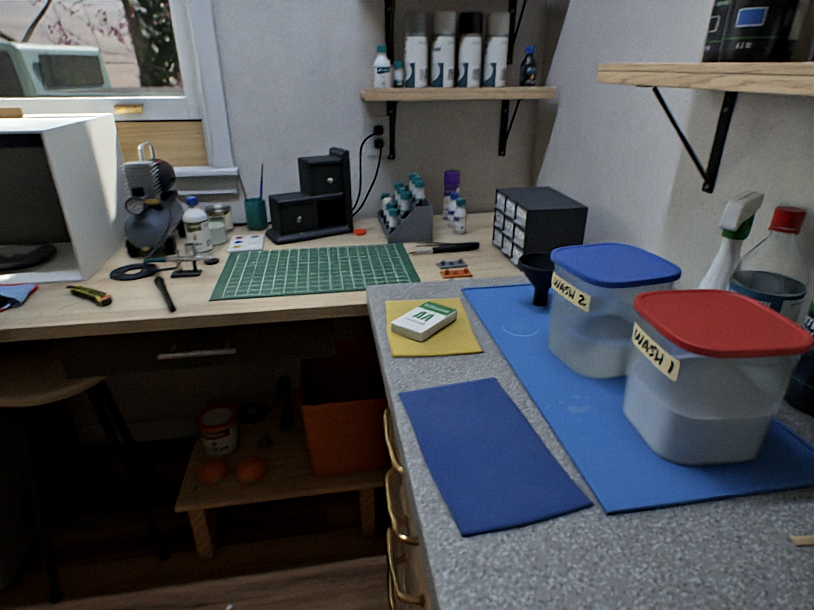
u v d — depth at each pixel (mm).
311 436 1345
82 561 1425
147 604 1311
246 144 1524
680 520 497
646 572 446
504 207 1311
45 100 1419
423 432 612
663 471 553
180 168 1525
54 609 1300
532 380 712
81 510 1588
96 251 1239
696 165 904
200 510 1360
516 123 1629
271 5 1389
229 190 1558
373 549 1460
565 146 1460
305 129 1533
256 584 1362
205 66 1409
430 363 758
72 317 1008
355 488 1391
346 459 1398
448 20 1381
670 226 1038
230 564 1416
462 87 1465
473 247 1368
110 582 1367
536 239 1198
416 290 1003
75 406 1782
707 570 448
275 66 1451
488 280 1049
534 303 935
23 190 1342
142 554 1445
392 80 1517
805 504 515
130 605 1309
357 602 1316
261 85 1465
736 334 522
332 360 1619
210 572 1394
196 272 1204
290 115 1511
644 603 421
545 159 1595
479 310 914
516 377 724
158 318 1009
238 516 1566
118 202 1392
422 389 693
